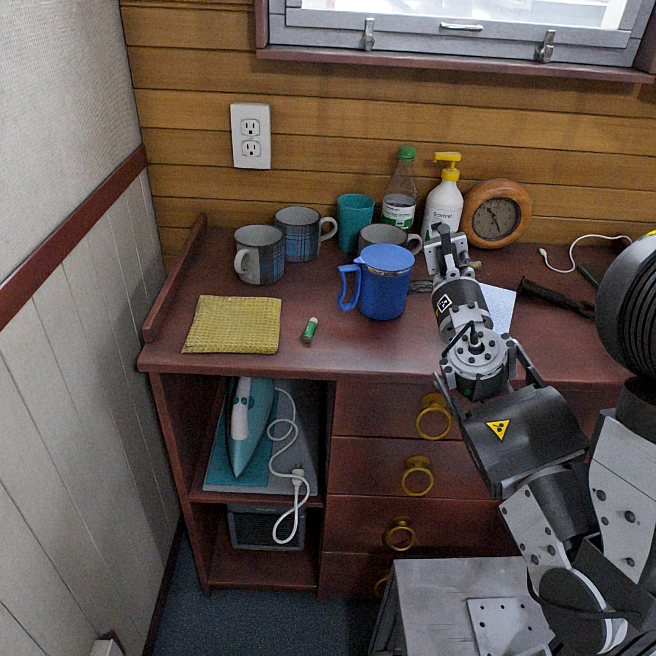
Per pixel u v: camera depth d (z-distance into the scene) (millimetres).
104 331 818
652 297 273
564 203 1005
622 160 947
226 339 734
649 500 293
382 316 793
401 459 844
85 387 758
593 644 320
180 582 1266
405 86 873
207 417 1111
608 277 308
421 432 751
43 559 653
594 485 329
